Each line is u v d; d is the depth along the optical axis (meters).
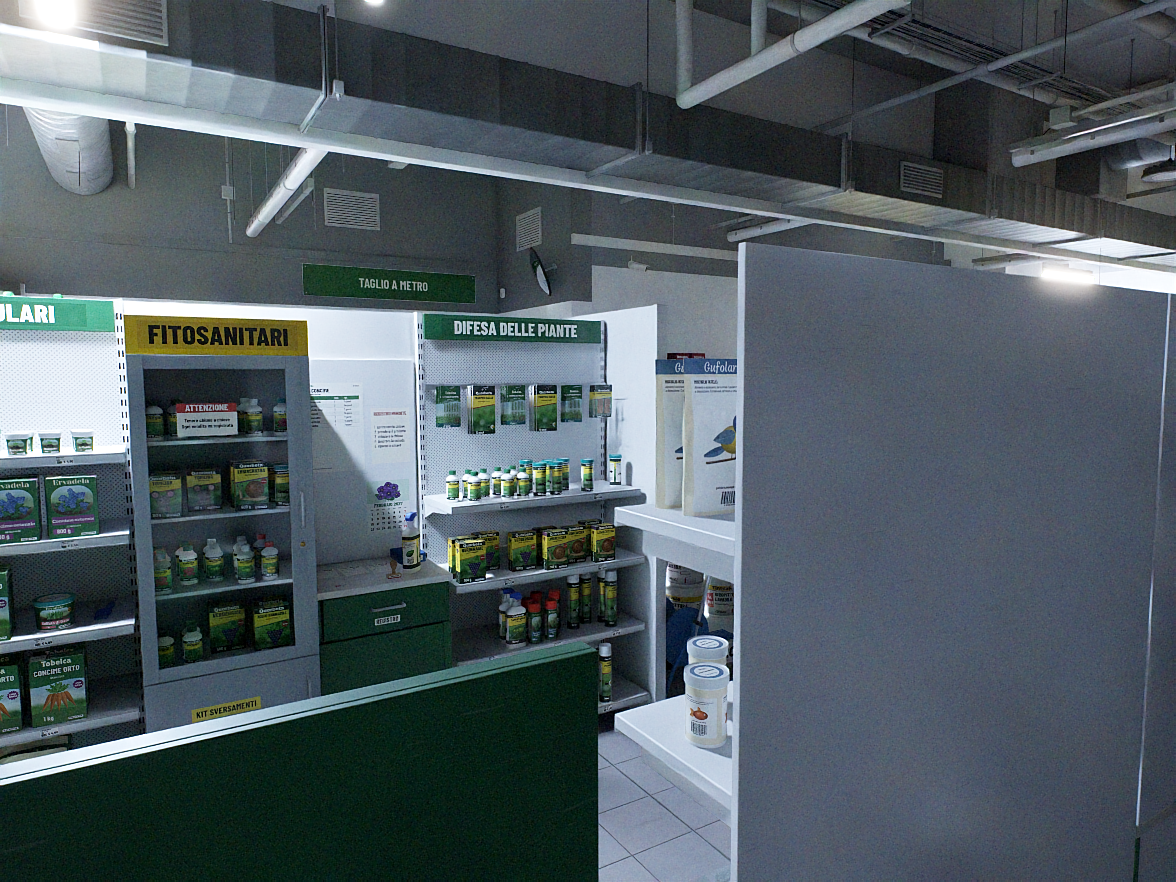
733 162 4.752
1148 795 1.647
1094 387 1.401
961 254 10.665
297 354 2.941
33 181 6.852
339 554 3.576
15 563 2.915
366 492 3.622
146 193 7.313
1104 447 1.436
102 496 3.048
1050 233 6.970
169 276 7.463
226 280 7.729
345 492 3.570
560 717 0.863
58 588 2.993
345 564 3.543
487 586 3.504
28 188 6.837
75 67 3.172
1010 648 1.313
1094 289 1.376
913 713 1.180
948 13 5.300
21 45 2.961
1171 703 1.675
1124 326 1.443
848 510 1.066
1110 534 1.473
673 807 3.187
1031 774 1.381
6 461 2.603
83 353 2.982
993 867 1.335
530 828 0.852
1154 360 1.518
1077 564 1.414
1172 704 1.678
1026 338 1.271
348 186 8.290
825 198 5.562
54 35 2.933
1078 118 7.484
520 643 3.635
